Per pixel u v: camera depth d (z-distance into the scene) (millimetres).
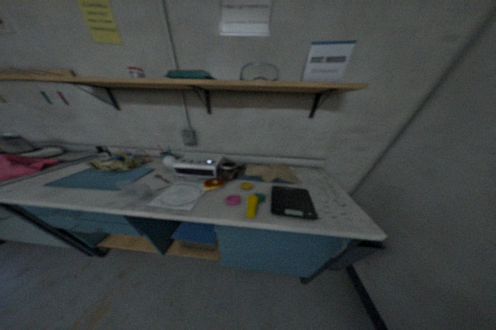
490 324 421
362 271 902
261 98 739
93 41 660
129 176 739
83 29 636
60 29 645
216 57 650
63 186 627
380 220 822
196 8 559
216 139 919
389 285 726
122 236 1053
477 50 520
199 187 664
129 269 994
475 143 496
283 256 688
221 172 742
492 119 466
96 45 669
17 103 904
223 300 853
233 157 972
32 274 946
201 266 1029
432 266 568
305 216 491
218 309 814
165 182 701
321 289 922
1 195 565
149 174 774
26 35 672
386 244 769
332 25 550
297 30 568
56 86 810
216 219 485
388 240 760
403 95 667
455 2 486
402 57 586
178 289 896
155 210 515
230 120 830
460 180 521
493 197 445
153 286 906
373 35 555
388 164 817
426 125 652
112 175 743
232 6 544
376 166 898
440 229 559
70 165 859
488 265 438
